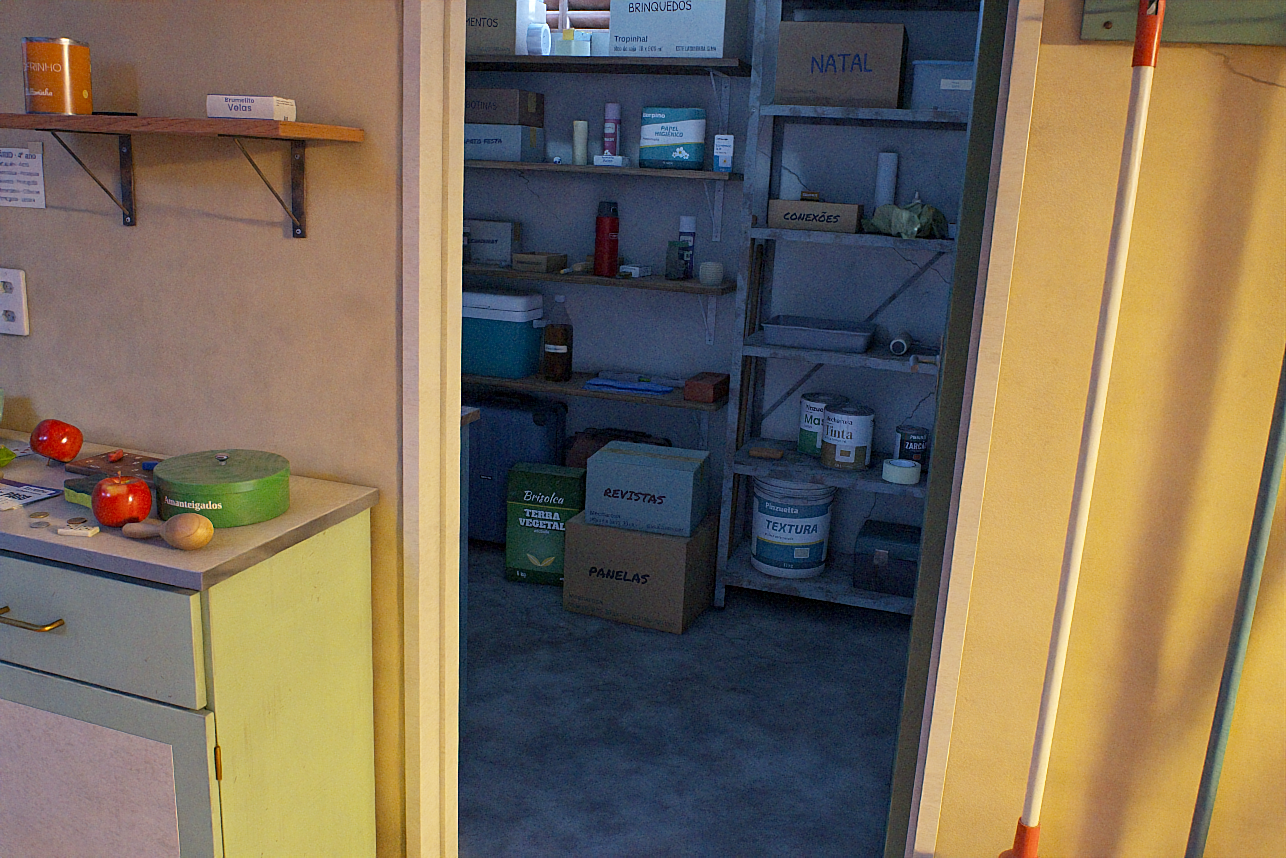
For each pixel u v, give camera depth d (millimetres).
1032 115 1281
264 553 1416
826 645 3208
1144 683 1379
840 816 2330
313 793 1621
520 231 3783
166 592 1336
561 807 2311
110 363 1809
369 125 1561
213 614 1349
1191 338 1276
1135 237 1273
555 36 3623
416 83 1520
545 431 3665
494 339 3645
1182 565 1334
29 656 1441
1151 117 1240
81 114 1590
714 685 2916
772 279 3559
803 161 3453
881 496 3603
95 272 1779
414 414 1635
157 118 1433
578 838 2204
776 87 3077
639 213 3662
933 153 3322
